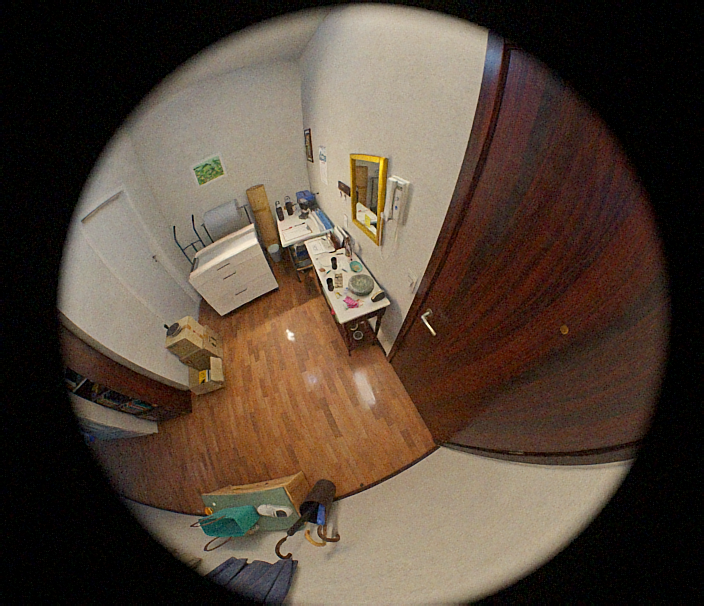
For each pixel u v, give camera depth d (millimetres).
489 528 198
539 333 336
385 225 895
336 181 1245
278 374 1616
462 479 604
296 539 429
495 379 538
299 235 1710
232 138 1083
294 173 1933
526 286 345
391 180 606
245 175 1589
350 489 1045
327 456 1217
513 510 208
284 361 1700
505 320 445
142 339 779
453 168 386
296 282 2313
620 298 99
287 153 1639
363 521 566
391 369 1710
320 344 1831
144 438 739
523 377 410
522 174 222
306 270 2448
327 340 1861
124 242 591
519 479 333
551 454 265
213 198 1555
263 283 1896
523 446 404
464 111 226
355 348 1651
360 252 1391
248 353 1710
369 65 280
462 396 772
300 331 1904
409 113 368
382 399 1540
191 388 1159
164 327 1148
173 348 1099
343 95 549
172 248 1448
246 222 2143
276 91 828
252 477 985
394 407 1499
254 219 2183
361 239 1270
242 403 1397
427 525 377
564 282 235
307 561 242
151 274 1082
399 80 275
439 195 493
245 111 876
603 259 124
